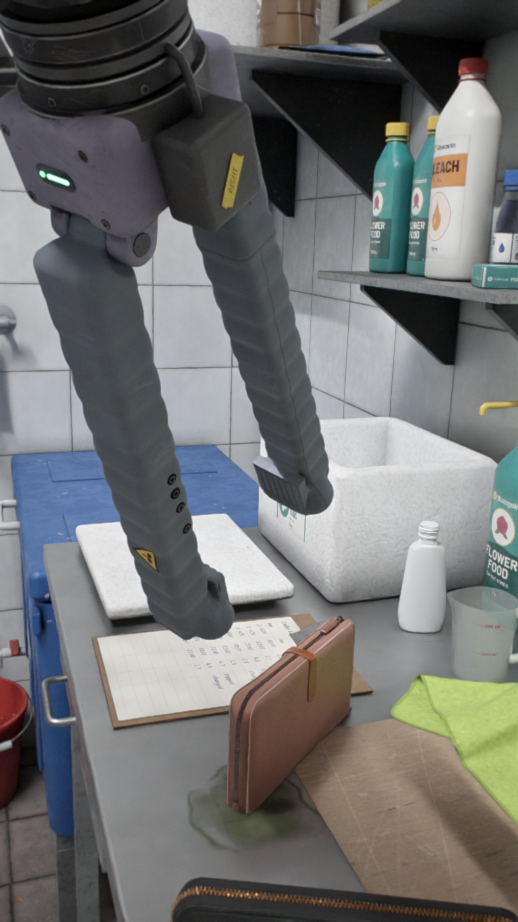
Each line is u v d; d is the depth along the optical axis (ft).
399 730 2.615
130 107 0.898
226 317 1.423
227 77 0.993
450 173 3.231
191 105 0.937
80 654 3.037
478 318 3.967
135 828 2.154
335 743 2.537
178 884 1.972
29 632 5.439
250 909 1.459
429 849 2.105
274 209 6.582
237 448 7.048
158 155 0.943
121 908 1.903
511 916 1.496
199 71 0.932
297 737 2.376
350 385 5.398
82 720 2.629
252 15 4.884
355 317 5.269
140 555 1.478
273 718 2.222
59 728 4.502
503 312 2.971
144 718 2.629
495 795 2.305
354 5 5.061
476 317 3.983
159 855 2.063
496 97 3.736
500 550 3.319
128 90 0.890
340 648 2.537
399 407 4.775
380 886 1.979
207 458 6.442
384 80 4.419
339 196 5.399
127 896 1.932
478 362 3.988
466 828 2.184
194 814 2.213
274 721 2.231
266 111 5.612
